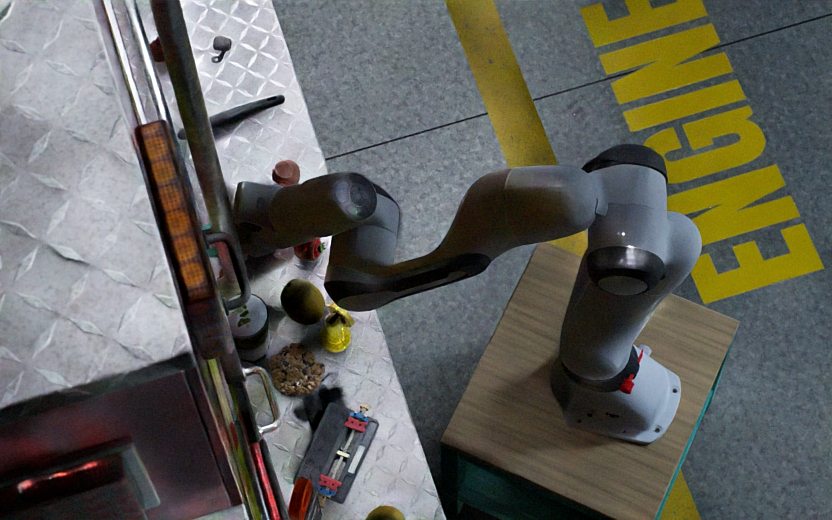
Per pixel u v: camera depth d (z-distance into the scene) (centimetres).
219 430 144.2
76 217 130.8
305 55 394.0
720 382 360.4
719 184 379.1
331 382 301.3
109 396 131.5
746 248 372.7
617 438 314.5
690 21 396.3
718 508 349.4
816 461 353.2
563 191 250.4
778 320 365.9
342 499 291.1
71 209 131.1
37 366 125.9
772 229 374.6
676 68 391.2
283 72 327.0
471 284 370.2
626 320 277.6
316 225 261.6
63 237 130.2
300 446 296.6
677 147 383.0
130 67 328.0
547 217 251.5
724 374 361.1
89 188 131.8
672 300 325.5
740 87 388.9
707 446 354.7
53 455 137.7
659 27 395.7
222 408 201.2
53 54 136.7
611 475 311.7
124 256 129.4
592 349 280.3
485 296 369.0
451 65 392.4
